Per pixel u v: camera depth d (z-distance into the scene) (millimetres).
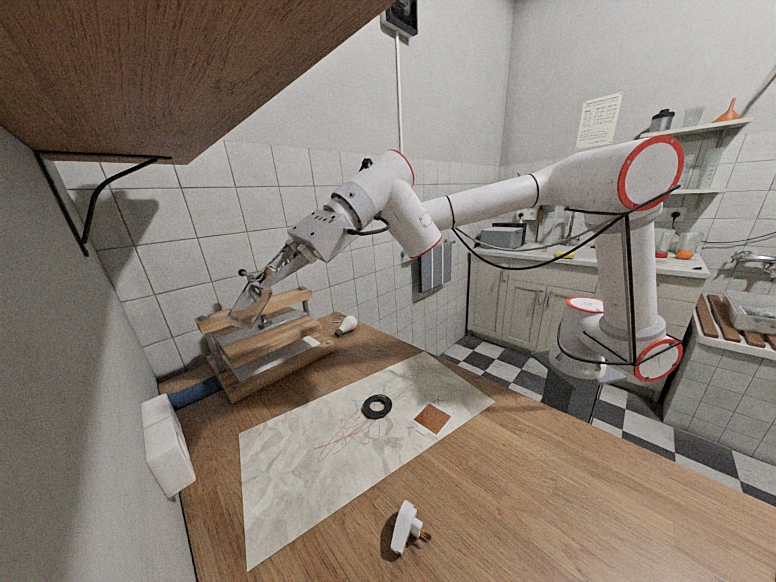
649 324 552
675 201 1625
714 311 1436
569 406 802
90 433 229
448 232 1893
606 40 1630
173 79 238
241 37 186
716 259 1577
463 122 1744
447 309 2123
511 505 417
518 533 382
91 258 574
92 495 192
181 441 434
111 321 509
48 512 142
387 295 1552
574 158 522
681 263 1434
